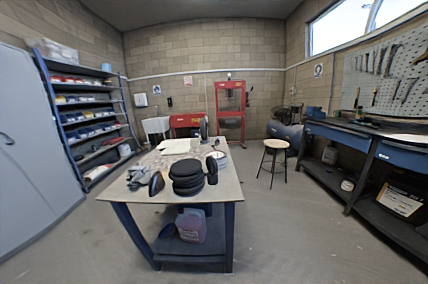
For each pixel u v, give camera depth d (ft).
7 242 2.241
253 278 2.202
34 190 2.656
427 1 2.318
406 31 2.546
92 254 2.466
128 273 2.219
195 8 7.126
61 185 3.536
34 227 2.569
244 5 6.958
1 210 2.189
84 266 2.147
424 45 2.326
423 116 2.364
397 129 2.626
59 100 3.821
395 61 2.712
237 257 2.695
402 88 2.644
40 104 2.899
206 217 3.188
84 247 2.595
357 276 1.783
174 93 10.311
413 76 2.458
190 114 9.057
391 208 2.351
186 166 1.622
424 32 2.329
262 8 7.169
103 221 3.615
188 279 2.245
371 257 2.007
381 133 2.324
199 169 1.577
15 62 2.435
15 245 2.317
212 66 9.625
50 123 3.254
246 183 5.569
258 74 9.844
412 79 2.453
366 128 2.870
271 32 8.672
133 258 2.599
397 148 1.910
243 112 9.473
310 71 6.903
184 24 8.456
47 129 3.149
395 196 2.288
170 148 3.062
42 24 3.528
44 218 2.785
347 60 4.288
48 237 2.674
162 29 8.524
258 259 2.594
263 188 5.146
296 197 4.440
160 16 7.479
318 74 6.291
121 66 8.932
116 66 8.359
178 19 8.175
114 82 8.303
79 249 2.506
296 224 3.368
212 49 9.174
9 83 2.347
